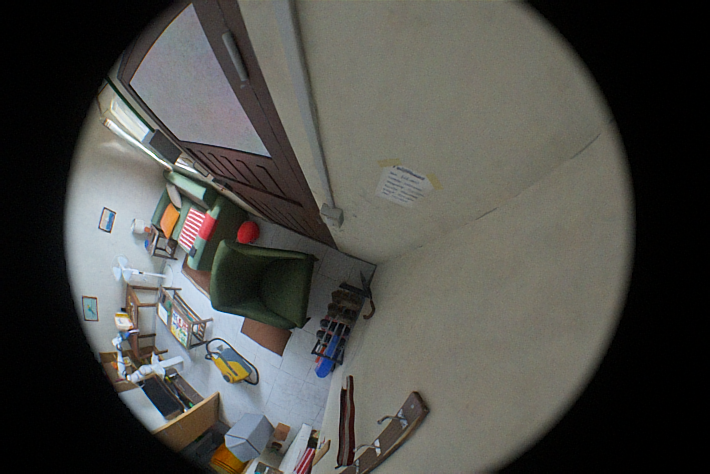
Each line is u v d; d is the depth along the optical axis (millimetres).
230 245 1144
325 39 108
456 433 77
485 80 89
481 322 184
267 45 117
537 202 142
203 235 1300
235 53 119
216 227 1422
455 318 253
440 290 359
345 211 604
